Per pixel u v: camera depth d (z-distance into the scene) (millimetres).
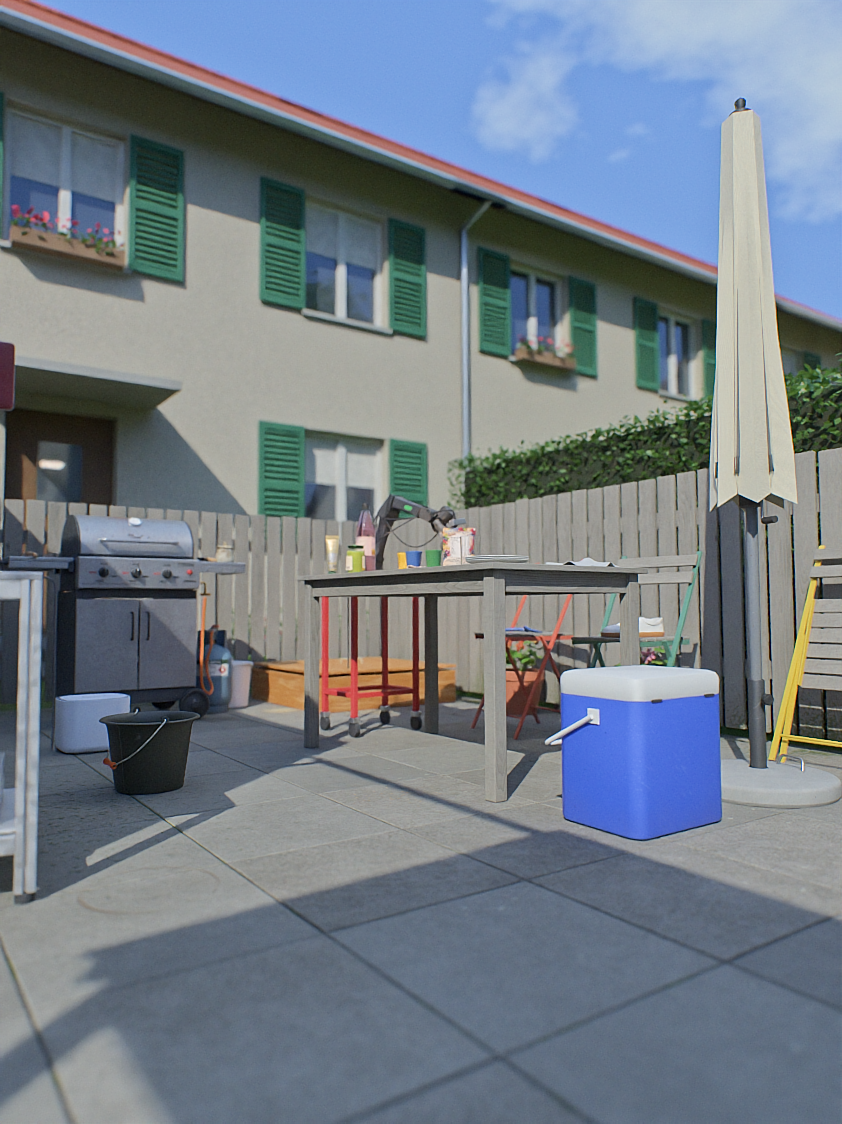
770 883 1738
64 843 2060
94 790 2658
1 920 1553
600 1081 1018
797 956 1378
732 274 2666
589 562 2888
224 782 2766
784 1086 1006
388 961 1367
